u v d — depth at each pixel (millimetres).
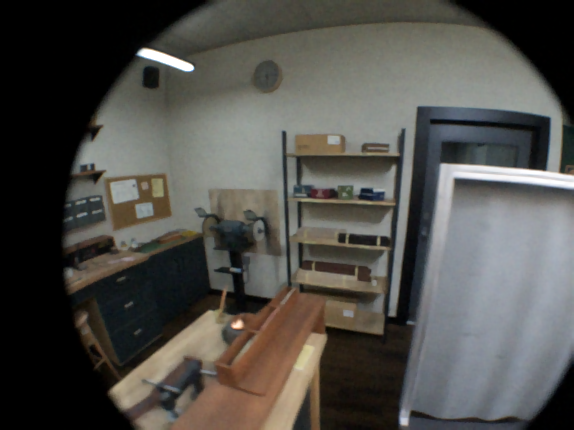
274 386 580
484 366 711
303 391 779
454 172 542
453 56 1739
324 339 1040
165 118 2524
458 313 674
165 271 2314
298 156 2082
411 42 1785
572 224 542
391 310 2528
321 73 2030
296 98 2146
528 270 601
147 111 2277
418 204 2136
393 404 1615
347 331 2430
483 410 762
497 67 1673
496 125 1849
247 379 585
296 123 2214
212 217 2543
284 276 2735
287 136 2270
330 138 1881
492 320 662
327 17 1744
